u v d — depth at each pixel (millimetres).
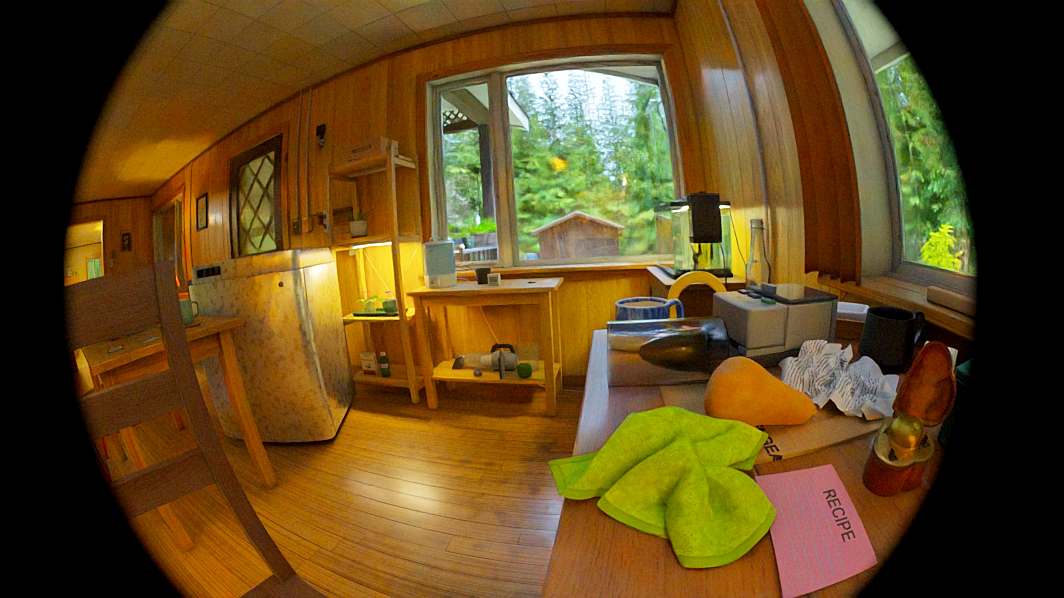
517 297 1806
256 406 1406
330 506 1088
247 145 2550
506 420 1841
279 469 1273
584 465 272
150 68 912
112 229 2518
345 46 1857
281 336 1422
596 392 418
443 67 2080
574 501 231
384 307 2129
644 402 376
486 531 1024
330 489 1197
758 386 251
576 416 1823
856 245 474
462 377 1955
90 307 170
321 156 2381
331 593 658
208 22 927
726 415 259
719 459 218
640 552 169
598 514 213
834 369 312
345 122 2295
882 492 119
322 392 1546
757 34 791
